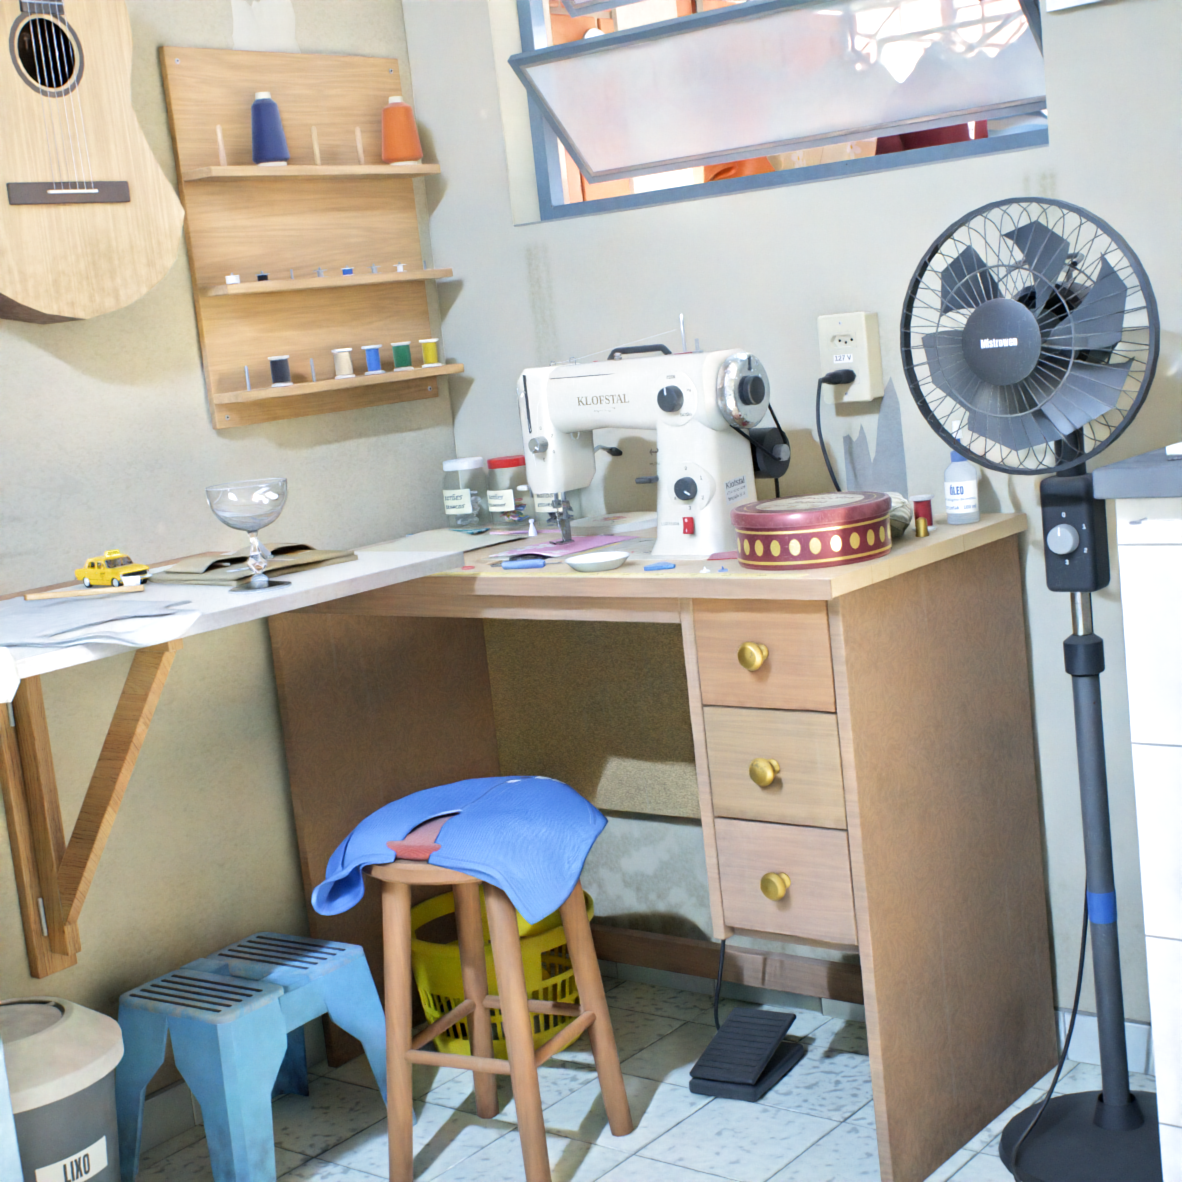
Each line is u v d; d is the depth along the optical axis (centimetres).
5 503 242.6
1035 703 251.3
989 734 240.1
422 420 302.2
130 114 245.7
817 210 258.3
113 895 256.2
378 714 288.4
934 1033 229.4
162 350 262.0
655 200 282.5
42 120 235.3
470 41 290.5
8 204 231.7
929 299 250.1
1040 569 247.2
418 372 290.0
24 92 233.3
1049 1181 219.9
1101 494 180.1
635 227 277.7
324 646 279.6
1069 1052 257.1
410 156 288.7
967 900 235.8
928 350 213.1
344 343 286.4
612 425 247.7
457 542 277.9
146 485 260.0
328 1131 260.4
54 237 236.8
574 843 228.3
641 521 272.7
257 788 275.9
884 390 256.8
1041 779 252.9
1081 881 251.9
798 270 261.9
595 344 286.2
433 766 298.0
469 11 289.6
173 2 263.0
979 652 237.7
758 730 221.9
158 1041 241.9
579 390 248.7
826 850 219.0
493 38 288.1
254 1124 236.7
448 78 294.7
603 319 284.4
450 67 294.0
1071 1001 256.1
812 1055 268.2
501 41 289.5
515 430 299.5
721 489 238.8
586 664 294.5
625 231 278.9
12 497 243.4
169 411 263.0
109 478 255.2
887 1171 222.1
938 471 253.9
